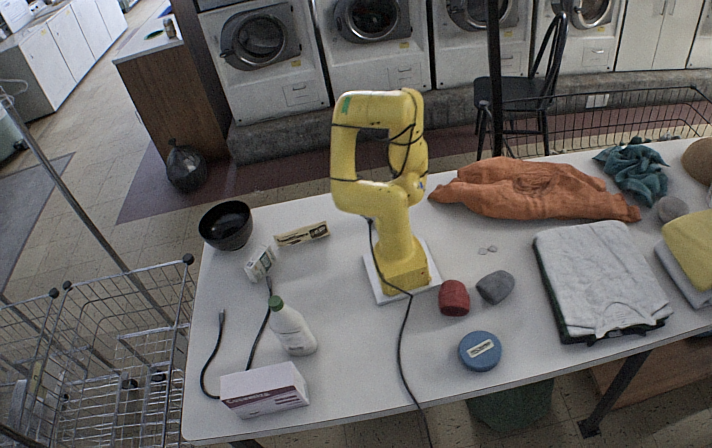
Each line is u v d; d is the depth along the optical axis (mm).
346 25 2478
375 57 2724
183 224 2558
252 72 2571
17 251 2453
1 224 2659
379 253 1116
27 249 2462
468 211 1334
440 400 965
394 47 2704
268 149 2875
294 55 2525
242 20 2206
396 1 2440
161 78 2415
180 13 2221
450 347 1041
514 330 1067
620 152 1458
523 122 3152
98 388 1819
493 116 1731
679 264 1088
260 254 1157
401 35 2619
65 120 3683
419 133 1023
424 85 2952
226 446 1679
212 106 2702
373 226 1301
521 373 993
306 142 2919
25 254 2431
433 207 1348
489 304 1118
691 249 1077
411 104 912
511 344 1043
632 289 1079
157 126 2645
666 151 1529
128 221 2600
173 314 2118
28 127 3687
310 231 1237
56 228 2591
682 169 1462
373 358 1024
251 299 1136
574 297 1070
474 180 1373
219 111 2837
